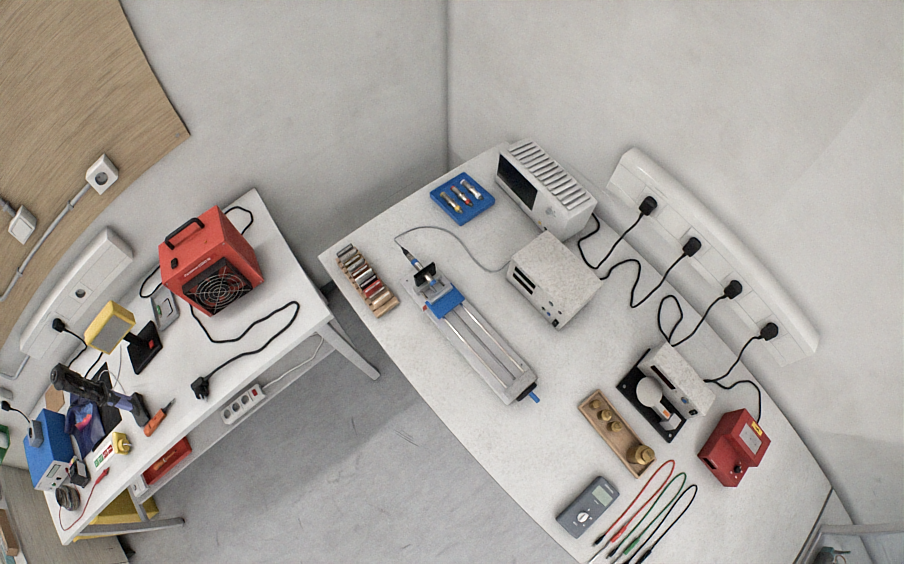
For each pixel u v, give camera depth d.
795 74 0.378
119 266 0.687
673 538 0.648
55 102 0.295
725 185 0.665
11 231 0.302
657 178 0.770
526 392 0.759
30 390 0.513
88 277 0.601
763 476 0.704
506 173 1.000
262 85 0.767
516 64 0.942
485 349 0.826
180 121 0.636
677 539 0.646
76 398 0.614
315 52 0.806
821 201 0.470
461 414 0.789
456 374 0.830
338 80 0.938
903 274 0.336
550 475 0.731
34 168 0.322
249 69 0.700
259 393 1.193
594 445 0.764
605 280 0.962
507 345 0.850
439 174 1.714
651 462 0.732
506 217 1.038
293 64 0.787
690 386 0.733
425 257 0.966
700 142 0.656
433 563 1.220
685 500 0.694
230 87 0.697
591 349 0.872
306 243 1.393
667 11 0.505
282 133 0.939
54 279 0.522
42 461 0.390
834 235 0.473
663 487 0.713
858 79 0.269
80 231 0.541
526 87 0.980
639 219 0.874
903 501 0.346
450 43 1.088
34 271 0.433
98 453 0.560
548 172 0.937
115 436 0.567
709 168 0.676
